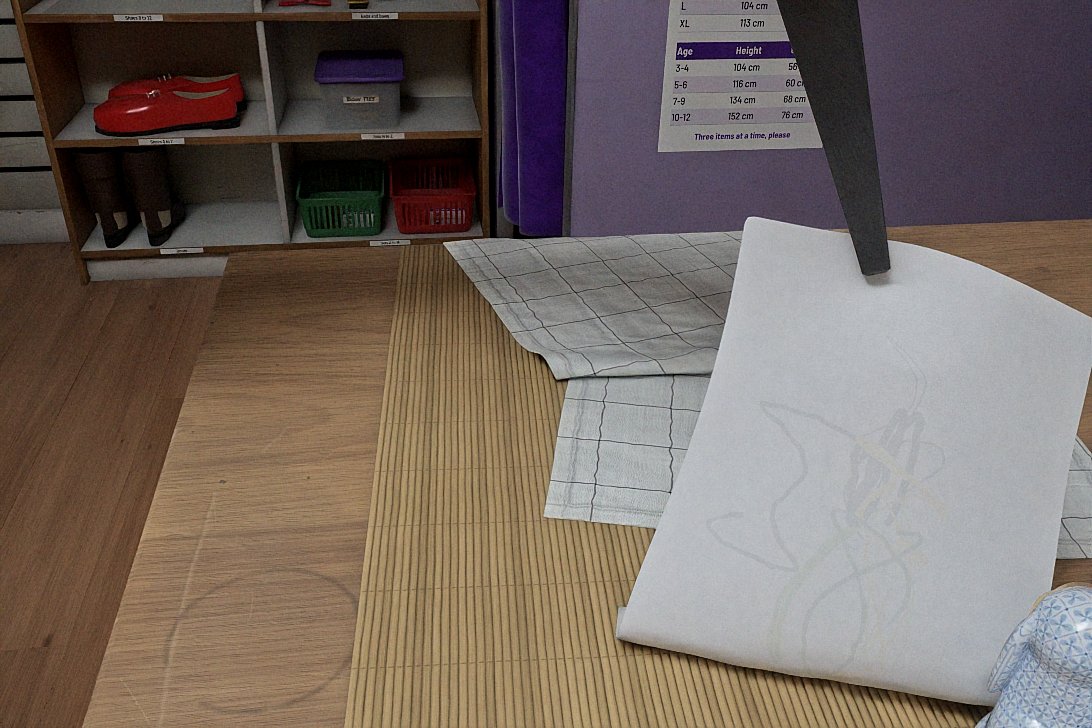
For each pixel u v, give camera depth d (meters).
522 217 2.459
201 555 0.450
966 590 0.353
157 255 2.652
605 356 0.578
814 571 0.364
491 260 0.715
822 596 0.363
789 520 0.369
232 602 0.425
